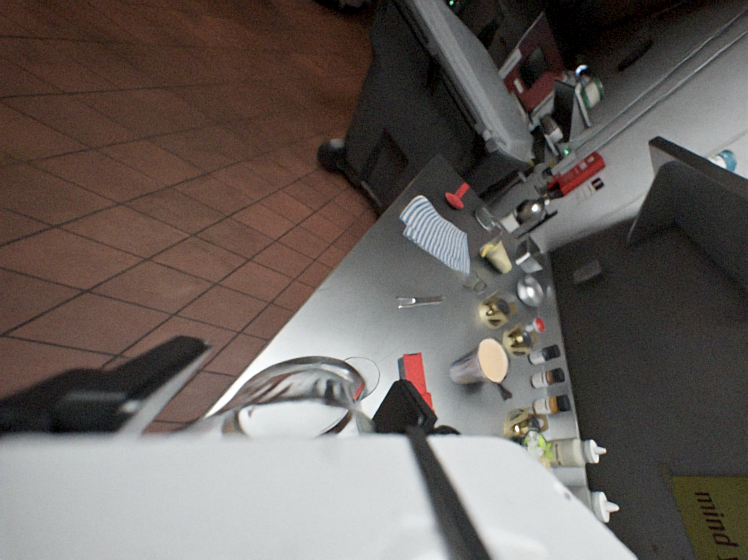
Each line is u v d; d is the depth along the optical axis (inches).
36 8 27.55
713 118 36.39
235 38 46.53
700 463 17.12
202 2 44.02
